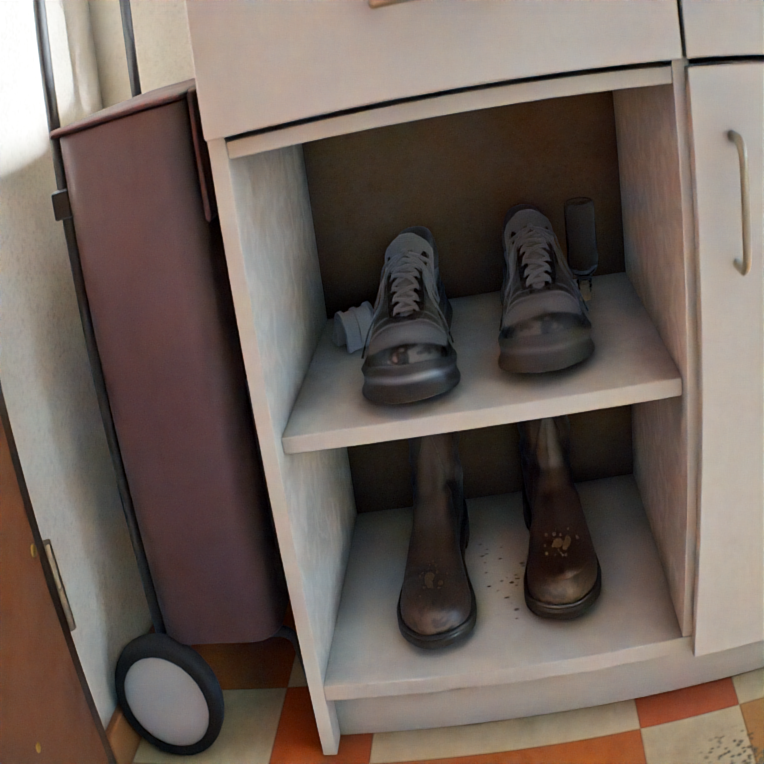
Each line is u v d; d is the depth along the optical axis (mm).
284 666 1080
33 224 876
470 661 884
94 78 1054
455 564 956
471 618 915
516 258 907
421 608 906
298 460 891
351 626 977
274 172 895
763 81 639
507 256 928
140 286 783
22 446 818
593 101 994
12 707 674
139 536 902
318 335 1051
